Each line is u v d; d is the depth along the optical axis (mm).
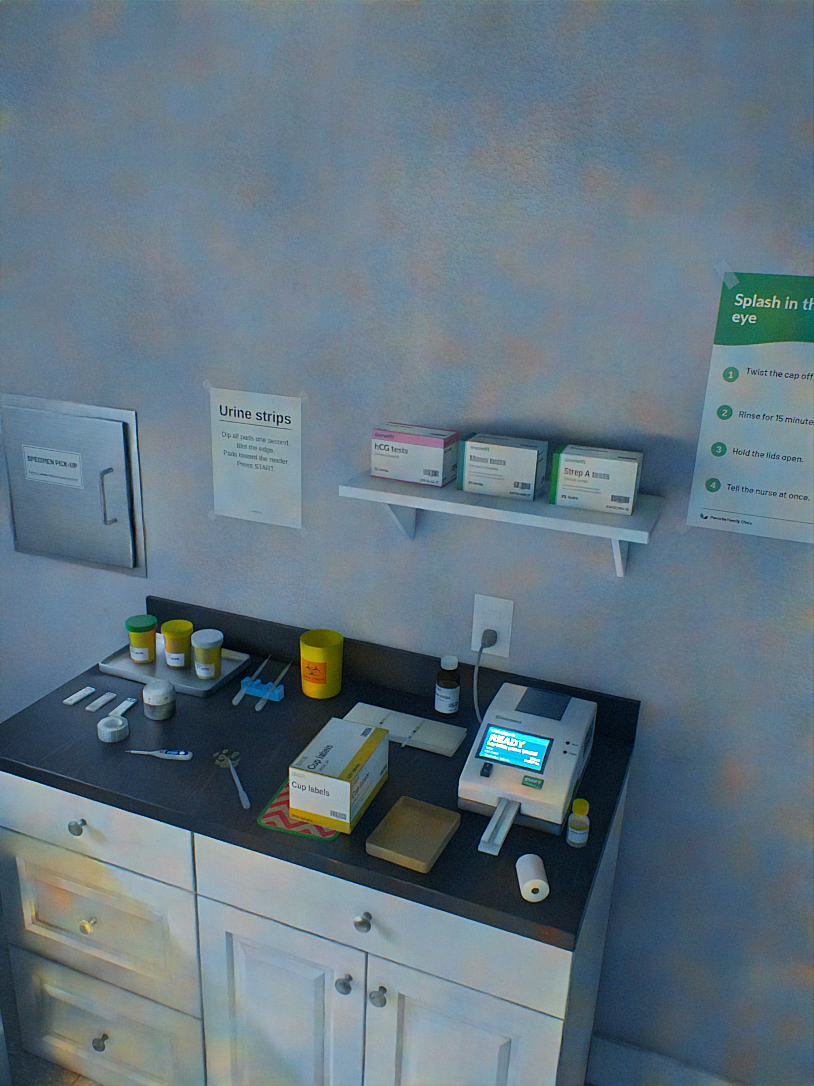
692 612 1642
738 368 1485
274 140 1664
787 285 1421
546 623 1759
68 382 2017
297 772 1453
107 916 1701
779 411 1482
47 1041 1906
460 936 1389
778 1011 1831
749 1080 1909
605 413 1590
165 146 1750
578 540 1682
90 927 1692
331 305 1722
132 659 1983
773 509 1532
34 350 2025
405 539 1819
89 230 1873
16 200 1919
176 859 1578
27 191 1901
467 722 1803
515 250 1562
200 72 1677
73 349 1983
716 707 1681
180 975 1672
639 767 1779
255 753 1671
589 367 1576
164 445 1971
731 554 1584
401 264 1646
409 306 1665
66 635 2266
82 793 1577
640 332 1526
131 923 1680
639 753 1770
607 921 1905
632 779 1793
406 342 1689
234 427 1886
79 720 1755
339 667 1870
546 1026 1380
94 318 1937
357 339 1724
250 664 2000
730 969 1843
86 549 2125
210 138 1710
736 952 1826
